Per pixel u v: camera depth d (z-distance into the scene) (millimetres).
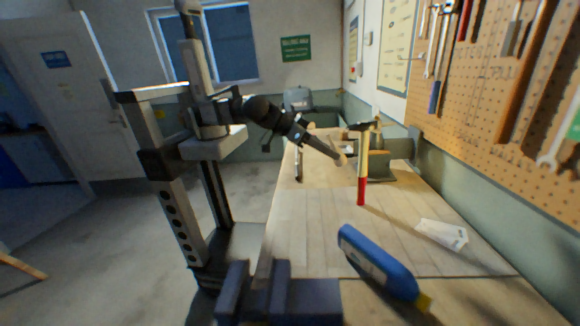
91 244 1990
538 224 448
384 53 1268
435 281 483
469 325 400
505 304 427
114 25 2720
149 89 925
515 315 408
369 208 738
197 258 1266
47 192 3109
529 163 437
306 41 2683
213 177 1416
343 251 556
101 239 2042
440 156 776
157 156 948
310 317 367
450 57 658
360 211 728
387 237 611
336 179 950
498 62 495
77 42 2015
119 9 2640
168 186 1046
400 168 990
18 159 3111
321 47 2708
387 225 655
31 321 1368
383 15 1247
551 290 431
